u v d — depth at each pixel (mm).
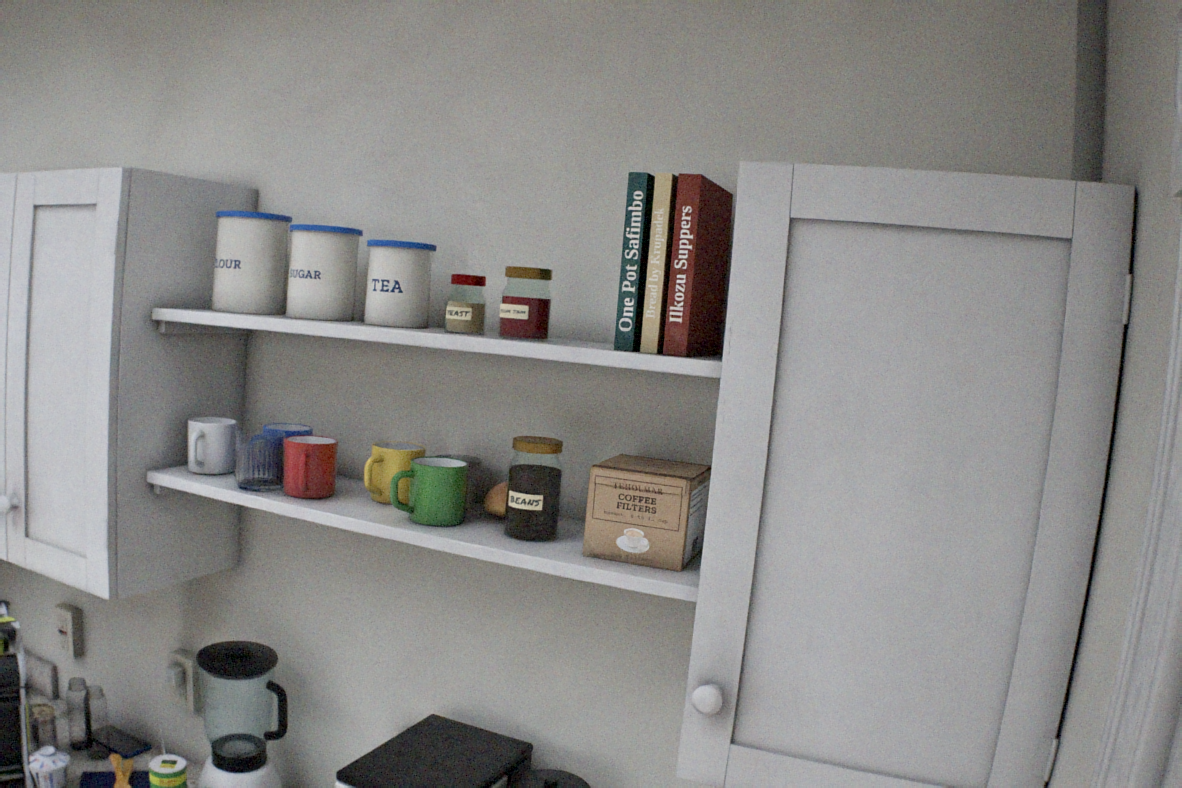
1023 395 895
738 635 1019
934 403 932
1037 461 893
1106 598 778
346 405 1605
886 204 932
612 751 1443
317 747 1686
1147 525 571
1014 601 907
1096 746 694
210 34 1700
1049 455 881
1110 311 848
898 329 942
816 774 991
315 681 1675
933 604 941
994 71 1164
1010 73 1156
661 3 1342
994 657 917
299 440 1466
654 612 1402
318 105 1599
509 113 1451
